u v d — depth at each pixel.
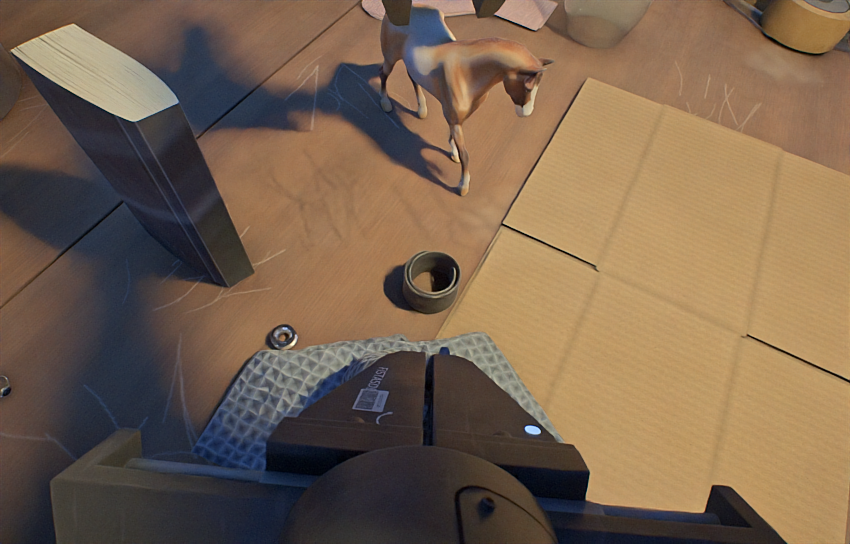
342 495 0.076
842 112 0.567
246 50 0.555
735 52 0.617
